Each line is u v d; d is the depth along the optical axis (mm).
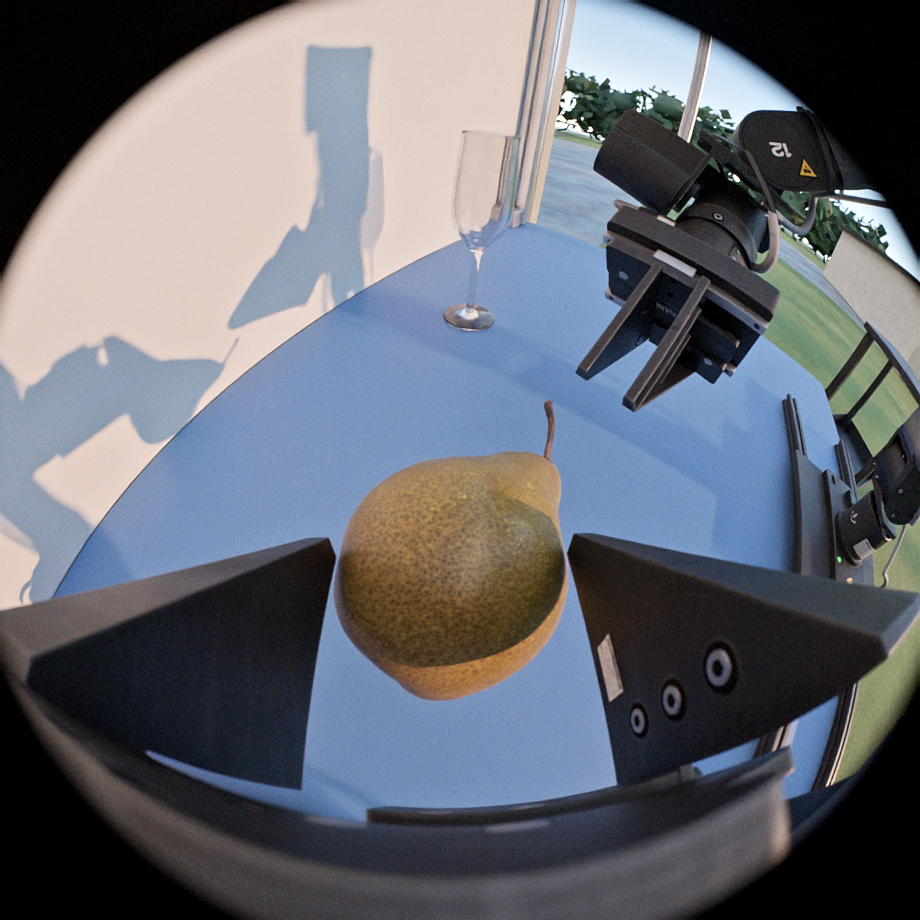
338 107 208
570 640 219
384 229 387
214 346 277
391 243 414
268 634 61
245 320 294
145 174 115
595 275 515
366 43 155
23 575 128
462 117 342
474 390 334
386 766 166
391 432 300
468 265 483
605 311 448
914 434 125
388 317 391
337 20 109
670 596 54
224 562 61
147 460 257
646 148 141
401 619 87
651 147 139
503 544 93
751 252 143
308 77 155
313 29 106
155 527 228
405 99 255
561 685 202
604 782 163
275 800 139
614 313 448
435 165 377
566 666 209
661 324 187
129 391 211
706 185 158
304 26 97
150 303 191
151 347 213
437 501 96
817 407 423
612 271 173
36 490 140
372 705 187
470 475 105
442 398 325
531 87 371
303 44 117
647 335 199
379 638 88
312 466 275
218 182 177
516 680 203
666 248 142
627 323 148
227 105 125
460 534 91
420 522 93
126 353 192
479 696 196
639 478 296
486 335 384
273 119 170
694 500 289
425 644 86
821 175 76
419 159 347
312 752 164
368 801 151
